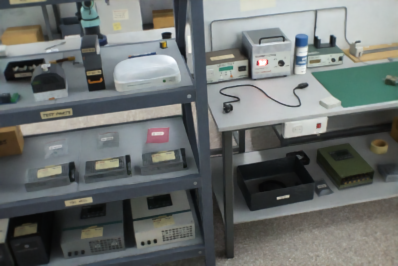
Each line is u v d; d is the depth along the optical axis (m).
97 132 2.458
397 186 2.555
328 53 2.394
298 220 2.677
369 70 2.366
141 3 5.226
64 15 4.986
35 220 2.280
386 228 2.591
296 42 2.281
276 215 2.411
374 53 2.521
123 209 2.528
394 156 2.791
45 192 2.049
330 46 2.461
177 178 2.094
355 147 2.890
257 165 2.615
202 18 1.700
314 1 2.435
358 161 2.608
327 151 2.704
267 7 2.400
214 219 2.717
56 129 3.670
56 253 2.344
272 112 2.056
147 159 2.141
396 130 2.899
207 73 2.277
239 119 2.018
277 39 2.278
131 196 2.077
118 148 2.319
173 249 2.333
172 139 2.367
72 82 1.949
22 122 1.785
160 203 2.464
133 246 2.360
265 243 2.538
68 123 3.742
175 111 3.827
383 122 3.180
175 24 2.266
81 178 2.123
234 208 2.465
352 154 2.668
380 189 2.540
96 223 2.358
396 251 2.446
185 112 2.589
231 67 2.298
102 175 2.079
